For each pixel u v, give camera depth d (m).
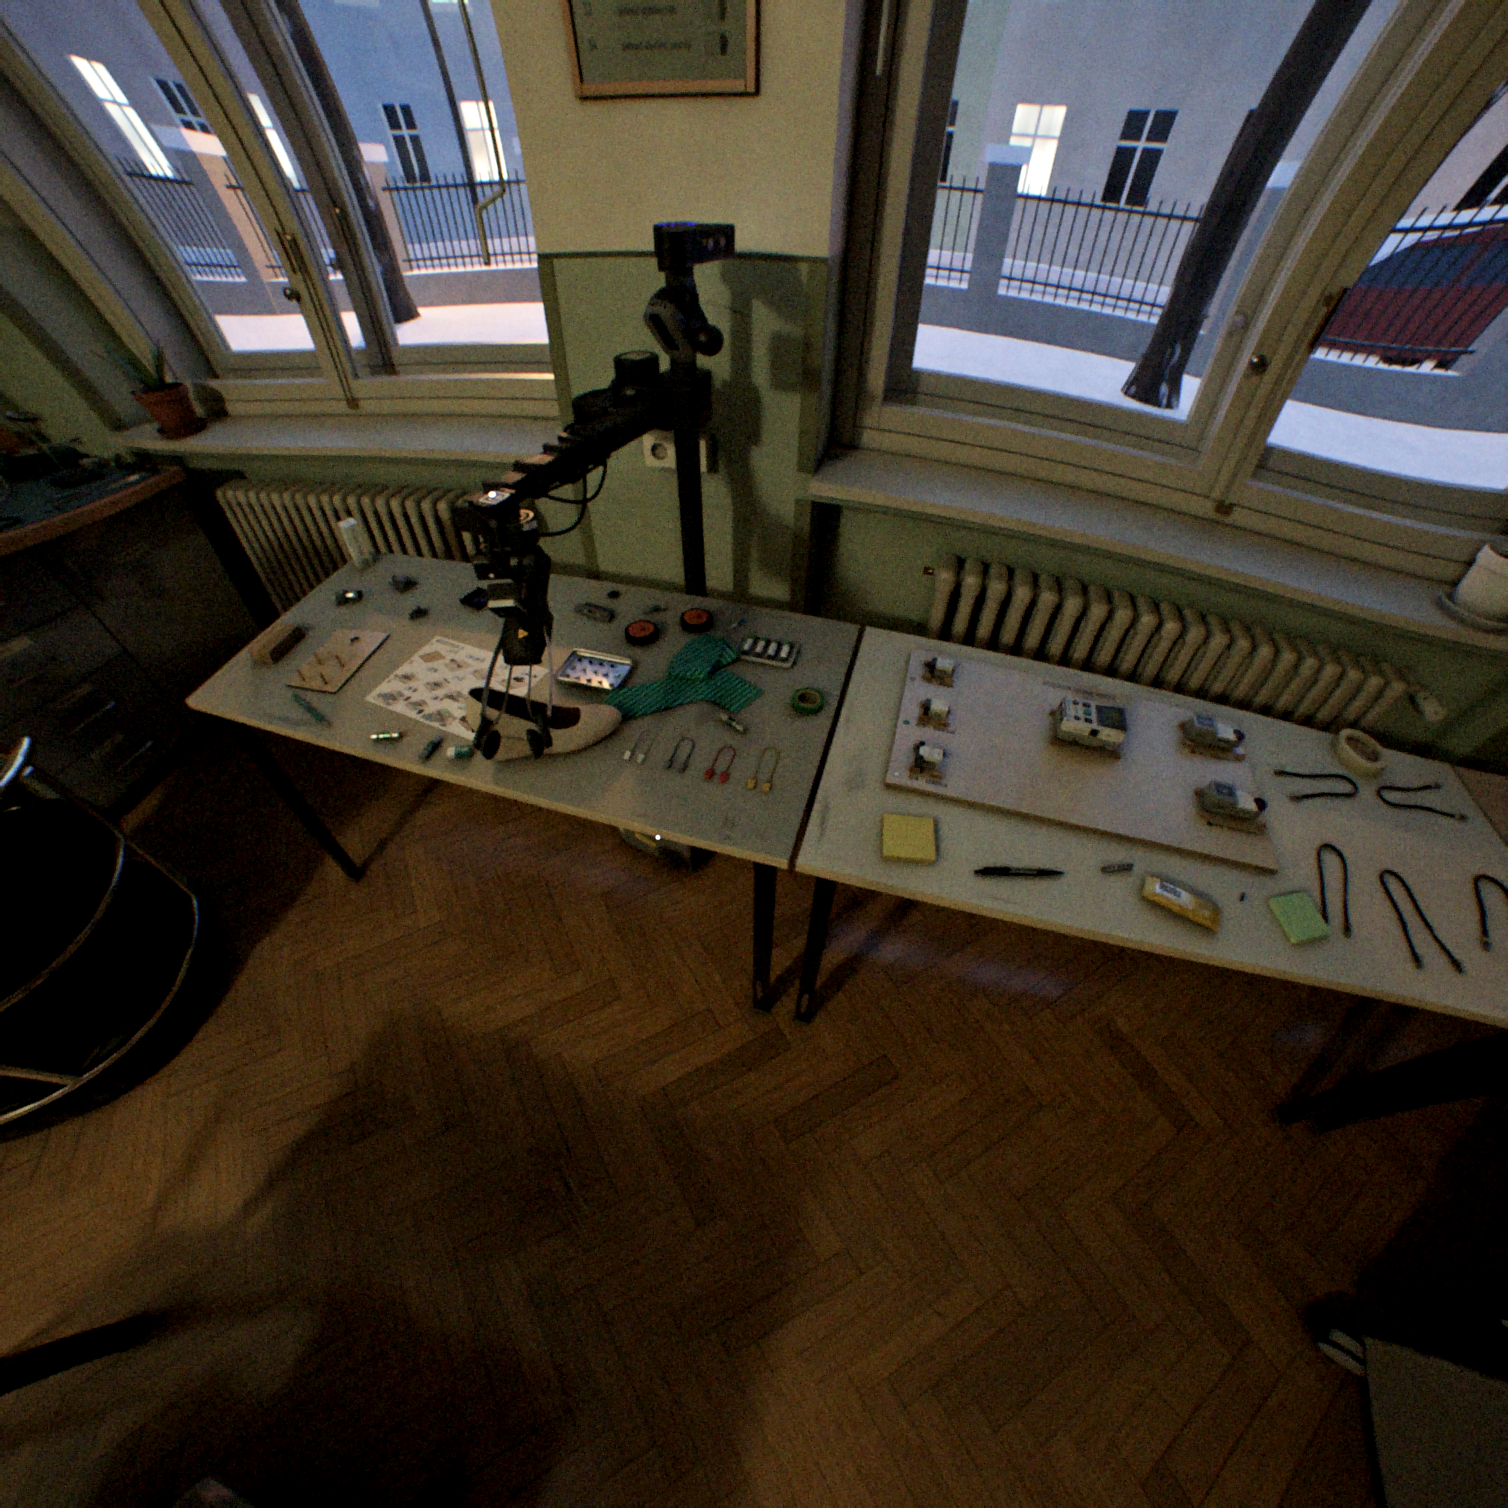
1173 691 1.502
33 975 0.996
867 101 0.925
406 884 1.662
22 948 1.030
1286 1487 0.898
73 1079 1.106
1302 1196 1.166
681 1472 0.887
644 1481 0.878
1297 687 1.325
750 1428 0.930
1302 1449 0.923
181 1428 0.907
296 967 1.476
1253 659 1.324
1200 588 1.369
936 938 1.611
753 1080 1.366
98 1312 0.994
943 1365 0.997
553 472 0.891
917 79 0.888
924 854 0.904
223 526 2.086
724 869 1.736
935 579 1.569
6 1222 1.079
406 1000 1.445
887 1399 0.962
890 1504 0.868
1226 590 1.350
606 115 0.888
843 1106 1.332
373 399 1.620
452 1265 1.077
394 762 1.018
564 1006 1.463
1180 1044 1.413
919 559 1.541
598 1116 1.299
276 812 1.806
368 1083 1.303
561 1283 1.074
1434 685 1.325
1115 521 1.248
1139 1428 0.929
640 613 1.294
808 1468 0.895
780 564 1.503
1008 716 1.101
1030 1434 0.925
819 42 0.769
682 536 1.298
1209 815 0.951
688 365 1.029
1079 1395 0.959
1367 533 1.192
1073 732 1.033
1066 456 1.307
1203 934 0.831
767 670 1.181
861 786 1.000
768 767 1.021
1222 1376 0.974
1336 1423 0.944
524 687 1.135
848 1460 0.903
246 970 1.456
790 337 1.113
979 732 1.071
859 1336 1.032
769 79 0.811
